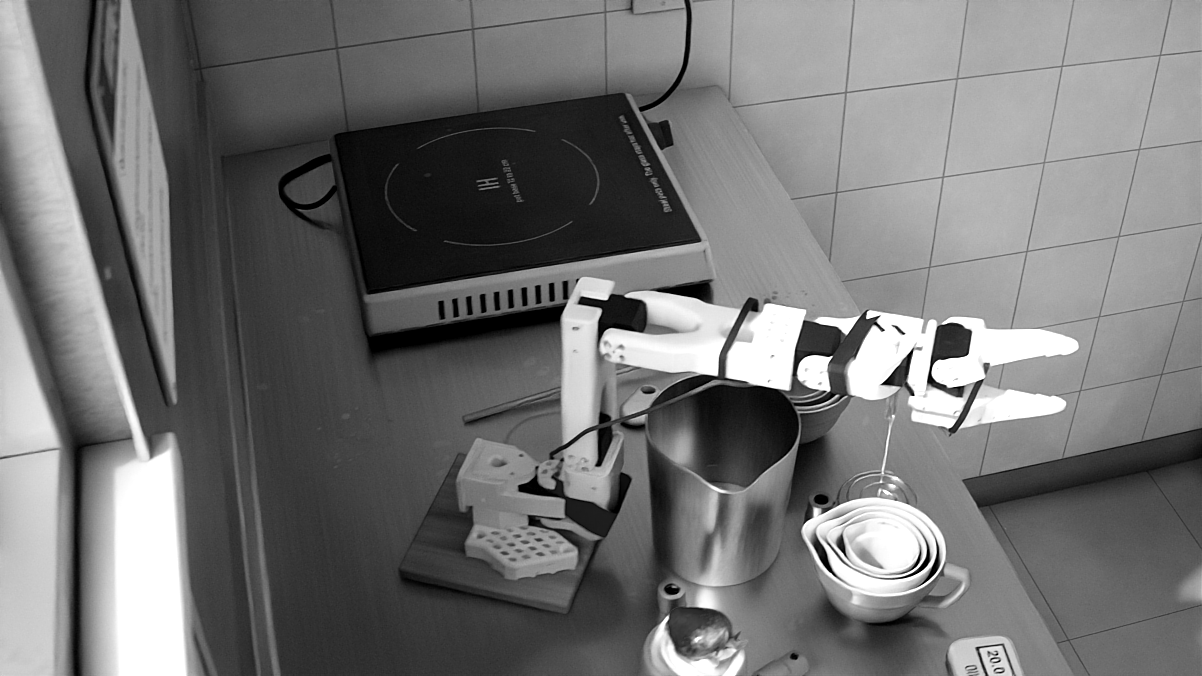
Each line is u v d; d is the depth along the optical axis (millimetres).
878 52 1785
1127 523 2360
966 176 1944
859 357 978
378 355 1390
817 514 1183
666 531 1149
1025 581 2273
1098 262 2106
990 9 1782
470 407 1333
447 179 1504
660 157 1534
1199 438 2433
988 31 1802
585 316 1015
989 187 1965
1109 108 1927
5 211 640
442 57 1653
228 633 944
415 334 1413
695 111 1715
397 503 1243
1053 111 1908
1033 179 1975
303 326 1425
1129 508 2386
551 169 1514
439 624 1143
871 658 1109
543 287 1403
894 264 2013
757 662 1109
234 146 1660
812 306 1435
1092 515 2376
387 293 1370
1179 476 2438
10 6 580
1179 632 2181
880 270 2014
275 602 1161
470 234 1430
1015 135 1919
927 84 1833
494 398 1342
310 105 1651
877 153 1884
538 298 1409
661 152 1541
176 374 917
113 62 783
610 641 1127
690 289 1459
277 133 1663
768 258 1496
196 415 1001
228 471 1133
